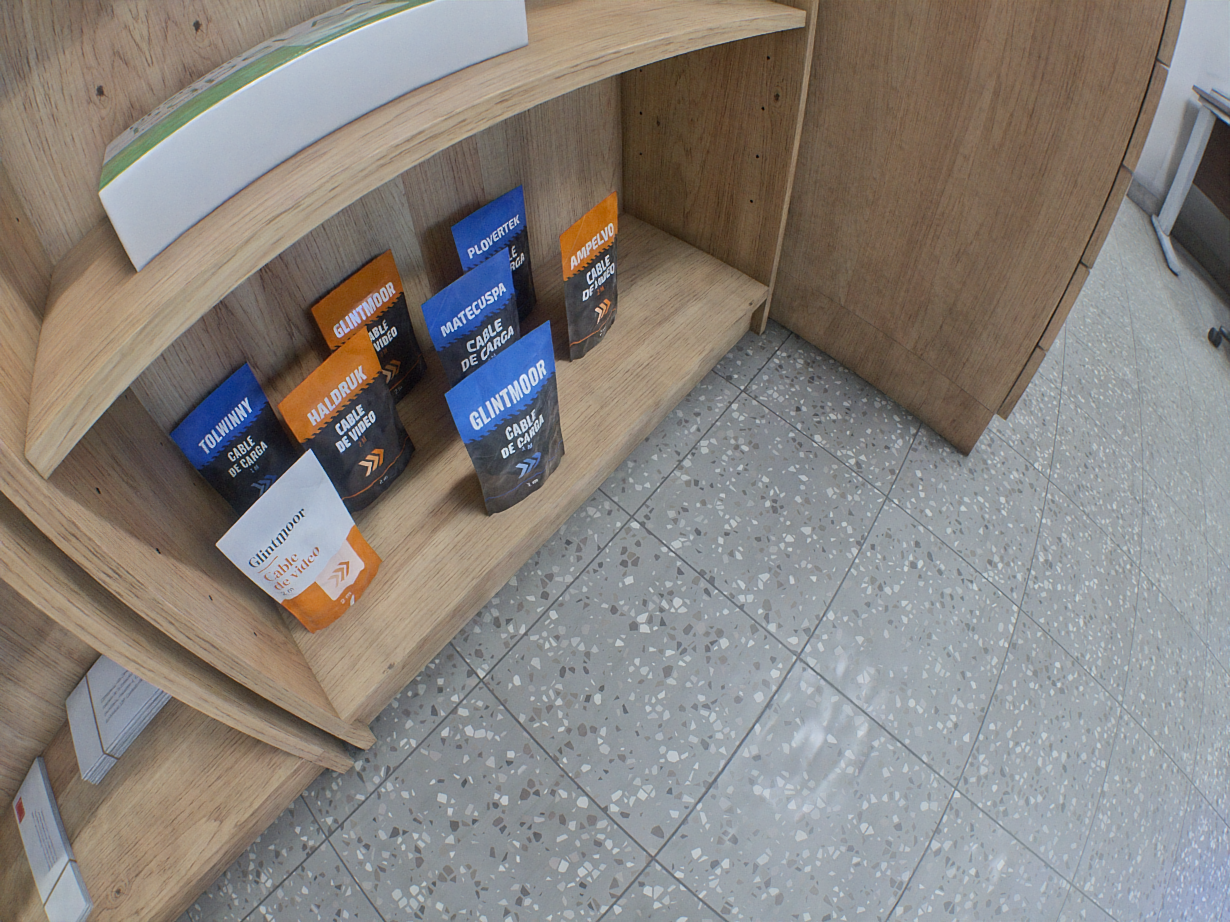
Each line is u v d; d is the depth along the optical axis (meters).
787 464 0.674
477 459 0.474
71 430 0.154
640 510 0.648
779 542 0.616
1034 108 0.339
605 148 0.738
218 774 0.395
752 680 0.531
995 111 0.378
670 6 0.397
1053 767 0.419
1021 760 0.434
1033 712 0.462
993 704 0.478
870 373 0.735
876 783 0.456
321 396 0.459
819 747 0.485
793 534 0.620
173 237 0.205
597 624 0.575
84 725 0.375
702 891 0.418
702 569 0.603
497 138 0.586
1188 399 0.725
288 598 0.427
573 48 0.303
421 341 0.674
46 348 0.179
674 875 0.429
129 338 0.165
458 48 0.279
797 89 0.507
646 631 0.568
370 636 0.481
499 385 0.449
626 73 0.660
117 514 0.222
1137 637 0.476
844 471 0.664
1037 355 0.497
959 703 0.487
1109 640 0.485
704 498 0.653
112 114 0.238
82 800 0.346
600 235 0.582
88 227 0.268
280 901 0.398
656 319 0.698
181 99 0.237
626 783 0.482
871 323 0.684
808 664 0.535
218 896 0.388
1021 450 0.668
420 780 0.485
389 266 0.544
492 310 0.542
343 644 0.476
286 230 0.209
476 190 0.609
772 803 0.460
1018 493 0.627
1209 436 0.660
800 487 0.655
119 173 0.162
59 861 0.284
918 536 0.606
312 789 0.473
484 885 0.428
